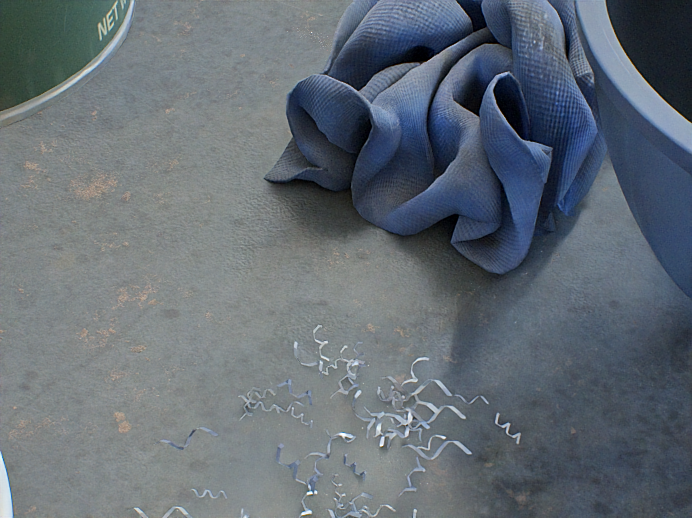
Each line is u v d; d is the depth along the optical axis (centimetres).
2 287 48.5
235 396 45.2
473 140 48.2
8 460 43.6
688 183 36.4
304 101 49.9
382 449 43.7
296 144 52.4
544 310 47.5
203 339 46.8
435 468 43.2
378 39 50.0
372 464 43.3
